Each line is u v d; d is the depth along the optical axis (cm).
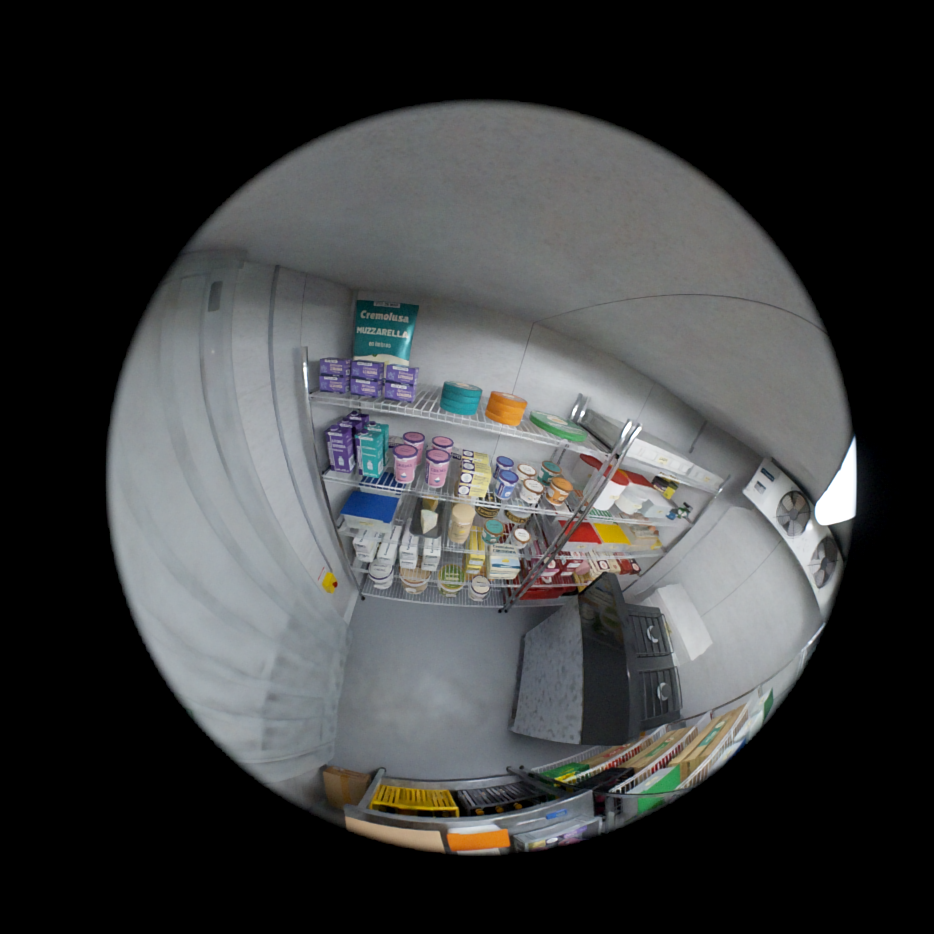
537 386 106.9
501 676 120.0
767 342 8.7
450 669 118.4
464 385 67.0
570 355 97.3
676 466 87.4
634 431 71.7
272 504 55.4
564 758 62.8
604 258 19.4
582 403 113.2
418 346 91.5
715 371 33.6
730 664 46.3
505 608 169.8
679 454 94.0
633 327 42.4
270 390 45.7
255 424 42.7
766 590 46.3
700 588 102.7
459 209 15.9
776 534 50.6
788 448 24.5
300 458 70.1
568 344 93.9
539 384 106.2
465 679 114.2
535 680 95.0
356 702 79.9
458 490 84.9
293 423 61.7
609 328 53.1
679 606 99.8
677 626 85.8
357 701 80.7
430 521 106.0
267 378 42.8
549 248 22.5
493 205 14.2
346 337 81.1
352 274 47.0
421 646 127.7
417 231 22.8
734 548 83.6
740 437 78.4
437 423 116.0
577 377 104.3
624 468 143.3
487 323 87.5
